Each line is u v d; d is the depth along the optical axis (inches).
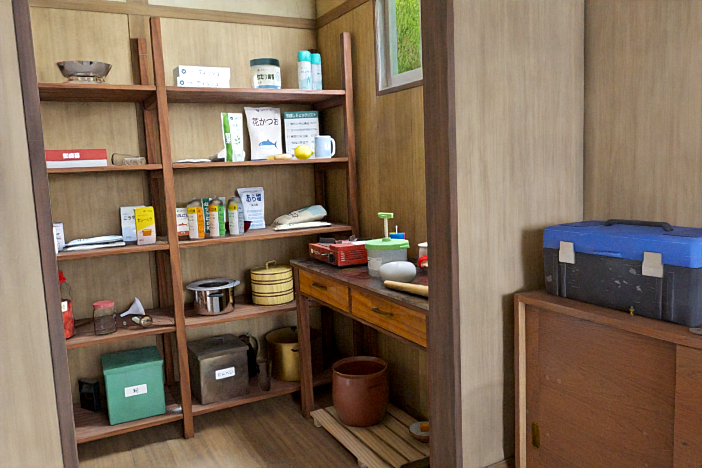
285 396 123.09
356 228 118.62
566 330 56.37
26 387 41.93
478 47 59.22
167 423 112.33
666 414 47.66
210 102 118.26
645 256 49.31
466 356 62.12
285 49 126.81
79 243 97.37
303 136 124.58
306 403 110.75
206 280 116.02
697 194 56.58
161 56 97.35
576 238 56.06
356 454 93.58
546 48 63.82
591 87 66.33
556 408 58.53
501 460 66.05
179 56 116.13
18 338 41.41
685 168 57.40
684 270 46.58
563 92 65.69
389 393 105.36
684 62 56.48
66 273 109.65
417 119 98.03
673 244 47.28
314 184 133.07
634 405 50.31
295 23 127.10
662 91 58.77
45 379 42.49
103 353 114.11
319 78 117.85
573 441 56.93
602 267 53.67
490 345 63.68
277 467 93.94
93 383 106.49
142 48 110.97
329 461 95.13
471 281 61.53
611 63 63.71
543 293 60.82
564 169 66.87
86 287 111.56
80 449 103.16
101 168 94.50
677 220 58.66
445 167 59.18
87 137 109.34
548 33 63.77
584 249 55.27
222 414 115.37
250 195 119.82
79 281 110.87
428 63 60.08
